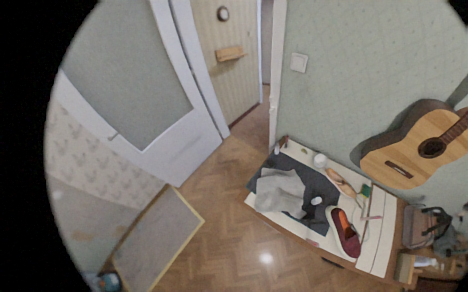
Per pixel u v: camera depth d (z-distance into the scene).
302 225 0.536
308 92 0.561
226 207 1.255
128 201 0.842
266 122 2.087
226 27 0.977
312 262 0.967
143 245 0.853
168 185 1.303
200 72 0.976
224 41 1.070
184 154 1.226
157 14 0.395
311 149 0.867
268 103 2.436
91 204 0.462
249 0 0.931
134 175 0.859
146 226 0.987
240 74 1.562
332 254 0.454
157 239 0.936
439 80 0.198
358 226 0.526
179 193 1.284
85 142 0.383
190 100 1.015
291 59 0.474
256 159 1.642
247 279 0.855
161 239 0.947
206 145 1.498
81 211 0.362
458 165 0.266
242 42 1.268
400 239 0.456
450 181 0.328
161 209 1.139
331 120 0.602
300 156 0.770
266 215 0.558
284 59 0.497
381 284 0.736
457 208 0.334
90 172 0.451
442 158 0.253
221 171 1.507
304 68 0.475
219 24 0.896
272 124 0.891
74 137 0.296
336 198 0.616
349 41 0.314
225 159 1.615
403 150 0.356
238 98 1.794
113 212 0.684
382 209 0.571
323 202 0.572
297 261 0.975
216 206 1.251
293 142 0.835
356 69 0.370
